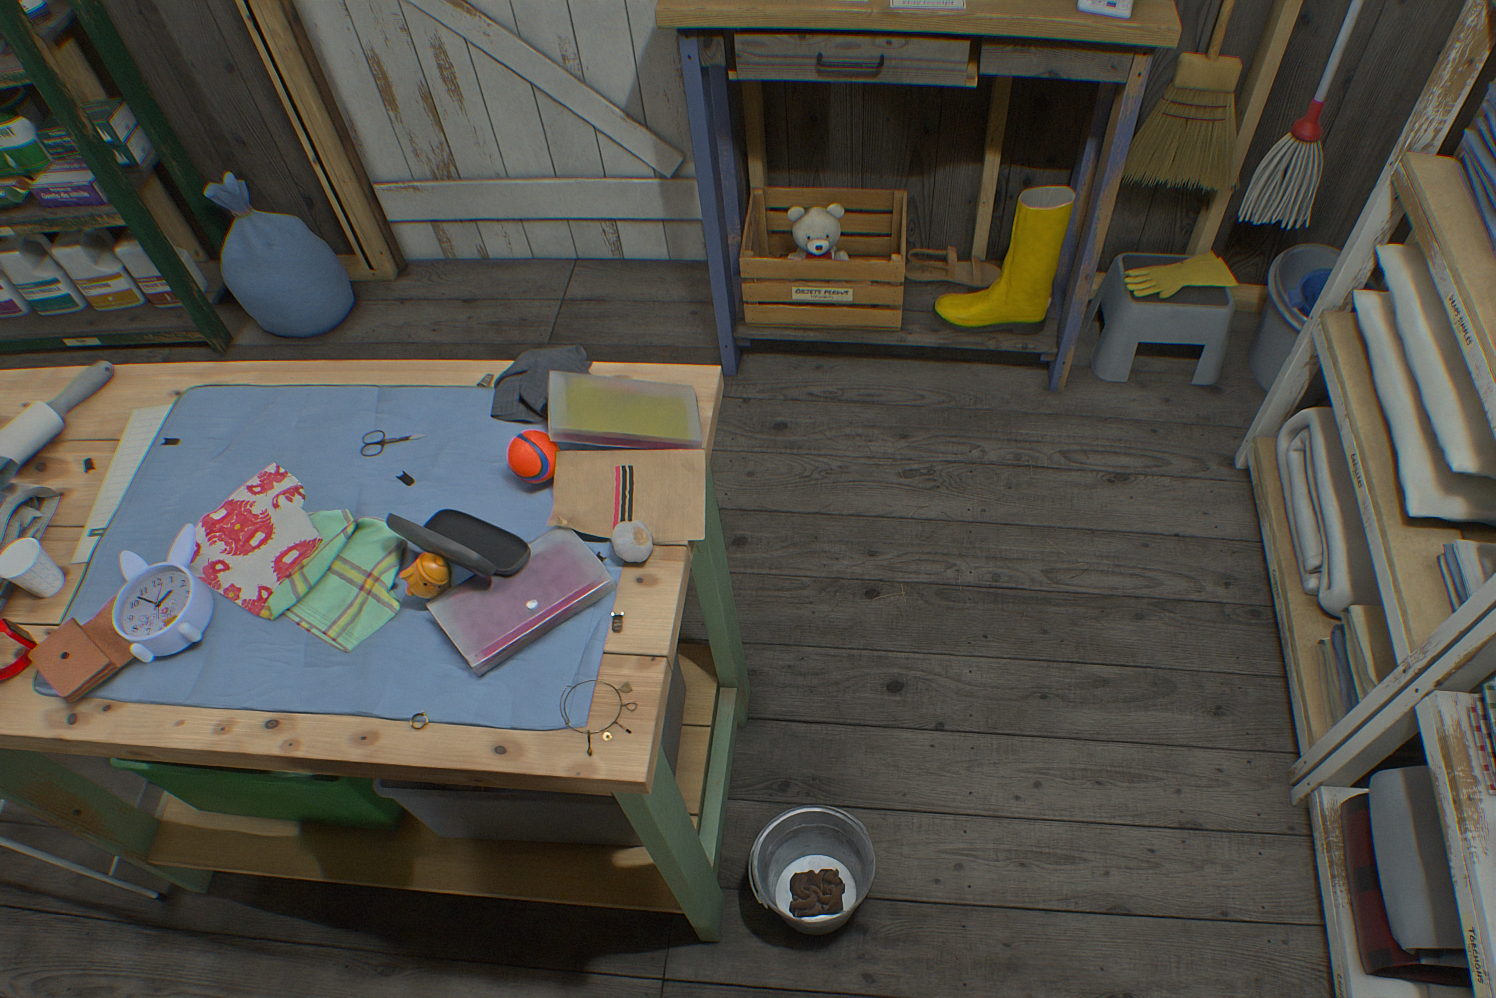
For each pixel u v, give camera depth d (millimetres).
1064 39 1568
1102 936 1753
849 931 1764
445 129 2281
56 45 1960
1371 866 1613
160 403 1218
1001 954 1740
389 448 1163
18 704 1003
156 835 1650
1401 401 1592
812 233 2150
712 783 1708
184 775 1450
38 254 2362
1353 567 1818
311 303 2419
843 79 1685
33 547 1052
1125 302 2239
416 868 1619
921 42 1610
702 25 1593
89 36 1888
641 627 1036
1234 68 1840
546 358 1183
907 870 1816
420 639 1030
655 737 987
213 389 1223
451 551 967
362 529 1080
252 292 2348
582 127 2268
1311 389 2299
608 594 1053
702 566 1440
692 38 1645
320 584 1064
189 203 2327
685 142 2295
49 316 2496
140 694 1005
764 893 1599
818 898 1777
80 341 2489
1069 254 2296
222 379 1235
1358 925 1604
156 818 1685
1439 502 1497
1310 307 2256
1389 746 1586
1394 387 1610
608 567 1070
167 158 2200
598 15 2009
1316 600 1949
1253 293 2515
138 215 2119
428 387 1212
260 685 1007
